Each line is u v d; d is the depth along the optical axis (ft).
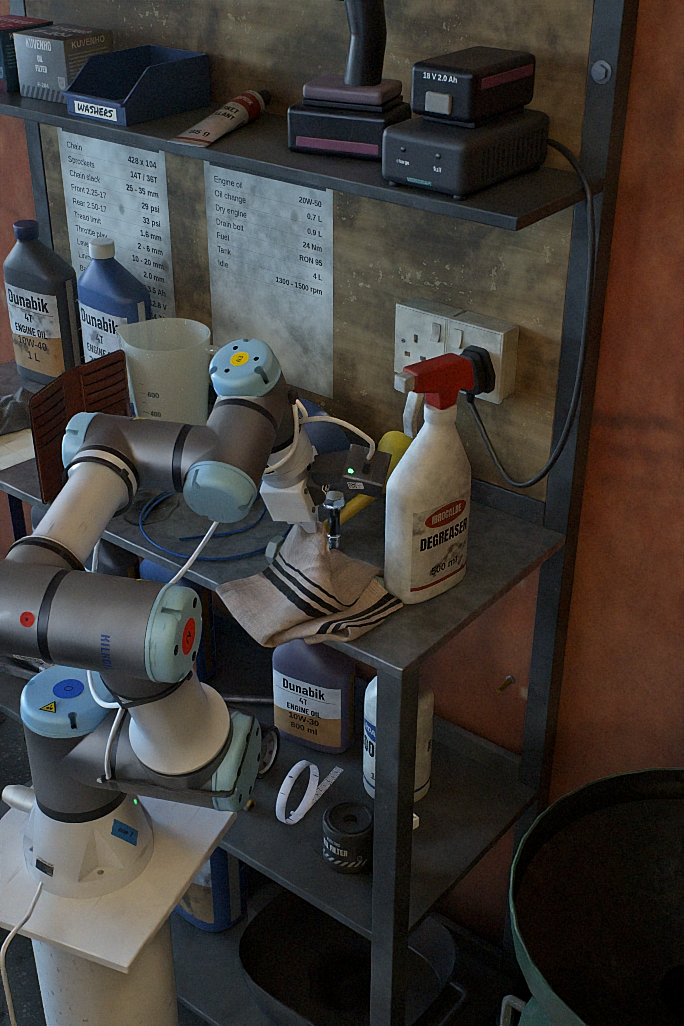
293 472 3.999
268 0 4.710
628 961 3.982
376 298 4.964
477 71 3.802
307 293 5.181
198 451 3.611
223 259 5.407
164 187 5.455
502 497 4.963
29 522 7.466
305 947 6.296
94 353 5.701
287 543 4.459
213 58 4.991
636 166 4.184
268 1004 5.820
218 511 3.632
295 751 5.718
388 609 4.352
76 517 3.420
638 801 4.316
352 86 4.233
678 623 4.823
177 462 3.624
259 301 5.373
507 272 4.534
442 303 4.772
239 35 4.863
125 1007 4.258
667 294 4.300
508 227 3.799
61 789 3.844
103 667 3.120
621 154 4.181
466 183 3.861
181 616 3.080
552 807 4.115
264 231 5.192
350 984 6.102
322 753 5.707
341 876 5.071
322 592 4.295
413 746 4.353
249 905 6.218
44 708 3.750
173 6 5.012
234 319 5.513
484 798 5.460
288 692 5.623
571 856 4.150
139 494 5.093
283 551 4.531
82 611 3.085
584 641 5.153
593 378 4.575
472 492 5.049
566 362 4.527
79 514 3.432
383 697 4.217
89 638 3.078
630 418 4.590
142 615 3.057
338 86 4.238
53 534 3.349
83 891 3.977
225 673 6.211
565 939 3.915
